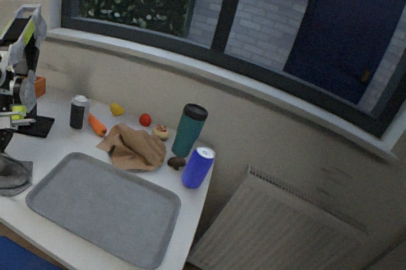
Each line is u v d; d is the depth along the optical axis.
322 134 0.539
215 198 0.940
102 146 0.825
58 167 0.728
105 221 0.592
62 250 0.538
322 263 0.605
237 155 0.793
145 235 0.555
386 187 0.412
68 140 0.854
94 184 0.689
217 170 0.879
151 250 0.523
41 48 1.145
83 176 0.714
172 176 0.711
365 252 0.516
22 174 0.685
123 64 0.931
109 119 0.961
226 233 0.877
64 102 1.070
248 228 0.795
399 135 0.344
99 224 0.586
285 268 0.733
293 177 0.666
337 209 0.551
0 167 0.667
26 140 0.856
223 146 0.818
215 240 0.925
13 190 0.670
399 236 0.396
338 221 0.520
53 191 0.671
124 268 0.497
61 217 0.605
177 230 0.562
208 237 0.944
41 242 0.555
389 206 0.414
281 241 0.706
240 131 0.746
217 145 0.833
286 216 0.660
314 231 0.596
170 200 0.634
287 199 0.637
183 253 0.512
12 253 0.821
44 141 0.850
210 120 0.809
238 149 0.780
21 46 0.638
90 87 1.093
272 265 0.771
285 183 0.669
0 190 0.657
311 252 0.626
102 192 0.665
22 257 0.812
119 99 1.029
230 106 0.732
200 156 0.601
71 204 0.636
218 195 0.924
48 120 0.932
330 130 0.514
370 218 0.479
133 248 0.530
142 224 0.580
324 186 0.588
